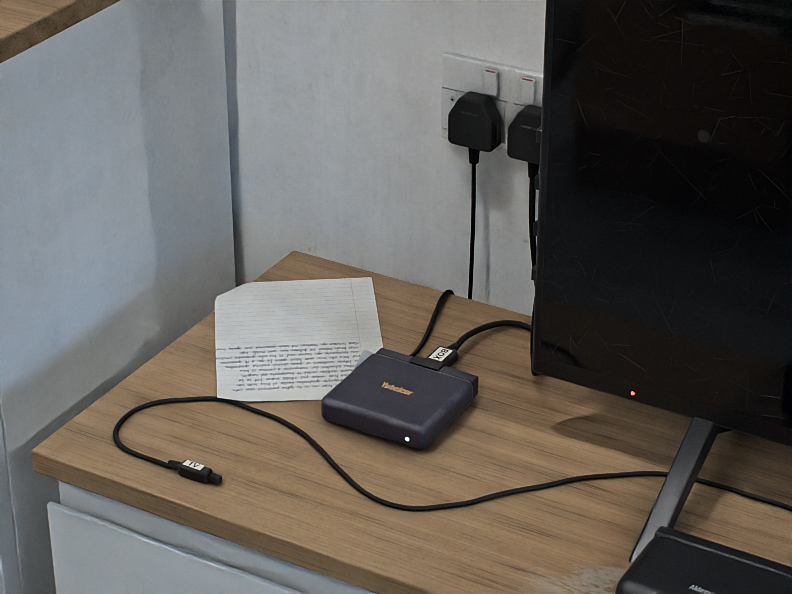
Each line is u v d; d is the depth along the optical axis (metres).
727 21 1.407
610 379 1.595
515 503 1.582
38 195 1.783
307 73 1.976
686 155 1.471
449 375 1.700
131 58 1.855
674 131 1.467
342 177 2.010
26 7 1.739
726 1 1.401
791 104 1.410
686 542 1.447
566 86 1.497
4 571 1.885
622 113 1.483
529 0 1.812
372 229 2.020
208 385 1.734
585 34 1.469
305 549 1.535
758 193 1.454
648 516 1.535
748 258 1.482
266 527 1.555
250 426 1.678
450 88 1.887
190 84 1.951
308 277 1.901
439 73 1.896
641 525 1.557
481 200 1.936
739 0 1.396
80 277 1.870
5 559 1.881
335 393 1.674
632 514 1.570
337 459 1.636
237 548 1.608
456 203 1.953
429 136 1.934
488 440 1.660
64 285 1.851
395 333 1.810
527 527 1.555
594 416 1.691
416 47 1.897
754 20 1.397
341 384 1.686
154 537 1.653
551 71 1.498
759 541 1.539
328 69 1.960
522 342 1.796
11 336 1.800
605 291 1.560
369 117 1.961
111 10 1.810
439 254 1.991
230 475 1.616
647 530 1.527
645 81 1.461
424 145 1.942
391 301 1.861
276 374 1.749
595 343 1.587
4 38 1.683
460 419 1.687
